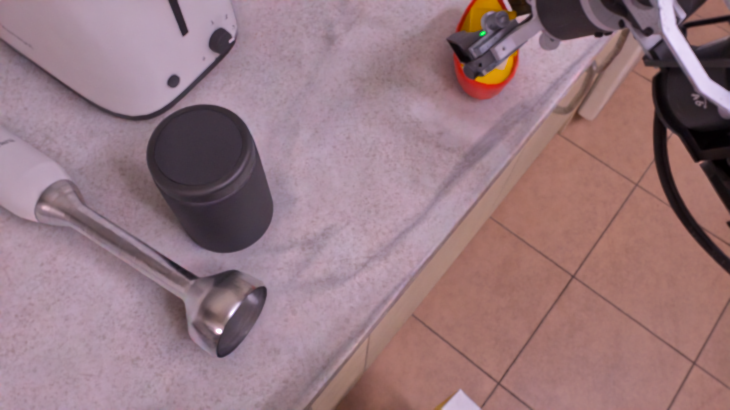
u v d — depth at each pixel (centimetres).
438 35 60.1
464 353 134.9
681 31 38.3
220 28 54.1
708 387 132.0
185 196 40.1
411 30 60.4
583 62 58.9
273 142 54.5
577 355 134.9
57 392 44.8
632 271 143.8
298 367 45.8
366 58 58.8
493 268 143.8
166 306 47.8
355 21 60.8
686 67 31.8
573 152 158.1
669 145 159.3
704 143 38.5
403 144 54.6
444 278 142.6
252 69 58.1
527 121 55.8
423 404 130.1
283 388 45.2
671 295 141.2
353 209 51.7
